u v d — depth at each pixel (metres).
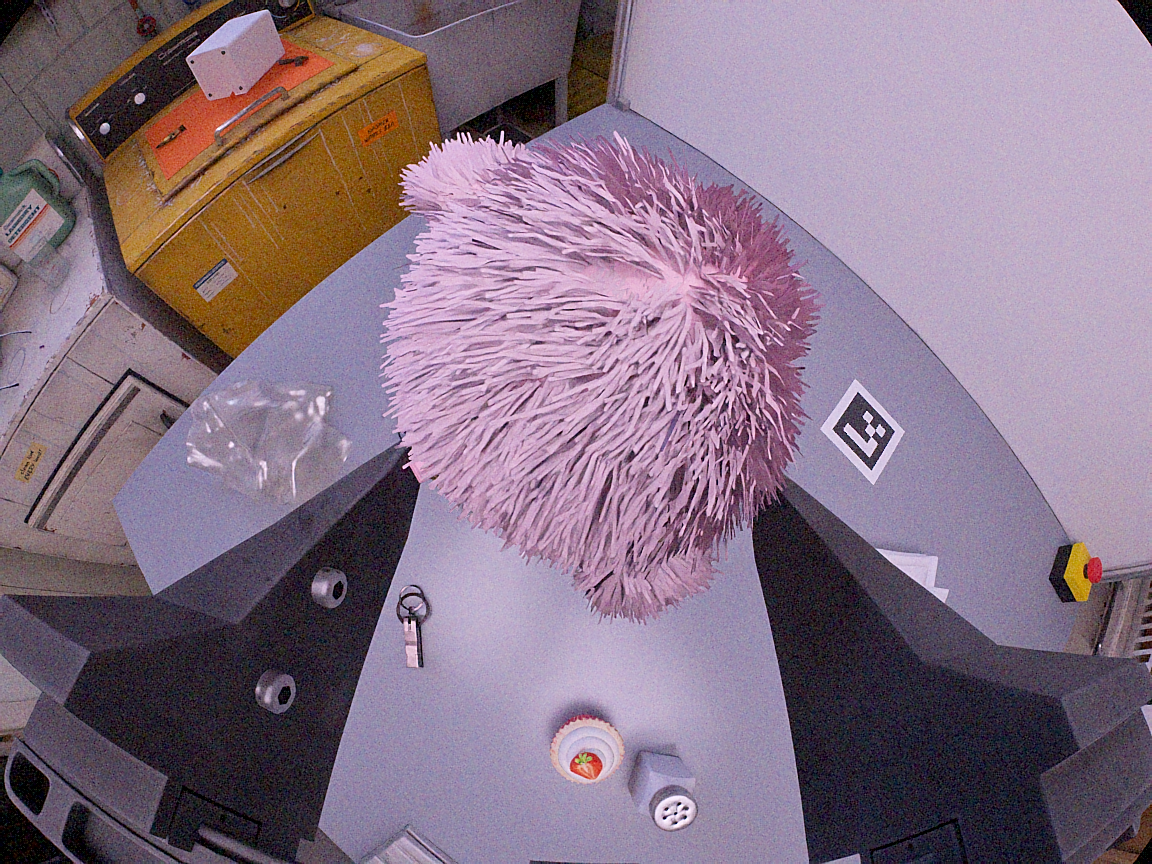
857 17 0.307
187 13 0.593
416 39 0.796
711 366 0.055
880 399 0.531
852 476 0.499
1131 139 0.154
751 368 0.053
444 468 0.069
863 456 0.507
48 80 0.389
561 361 0.051
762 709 0.421
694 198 0.054
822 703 0.064
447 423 0.060
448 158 0.074
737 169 0.613
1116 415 0.332
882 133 0.401
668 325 0.051
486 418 0.057
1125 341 0.280
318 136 0.669
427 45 0.821
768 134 0.525
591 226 0.053
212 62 0.538
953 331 0.508
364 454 0.478
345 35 0.717
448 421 0.060
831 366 0.539
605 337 0.055
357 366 0.506
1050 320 0.366
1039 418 0.453
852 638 0.060
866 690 0.054
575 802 0.387
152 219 0.552
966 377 0.534
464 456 0.065
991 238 0.376
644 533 0.068
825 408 0.522
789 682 0.075
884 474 0.502
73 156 0.556
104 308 0.527
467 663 0.424
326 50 0.675
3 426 0.427
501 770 0.394
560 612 0.444
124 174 0.594
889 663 0.051
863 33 0.318
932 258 0.466
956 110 0.306
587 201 0.054
